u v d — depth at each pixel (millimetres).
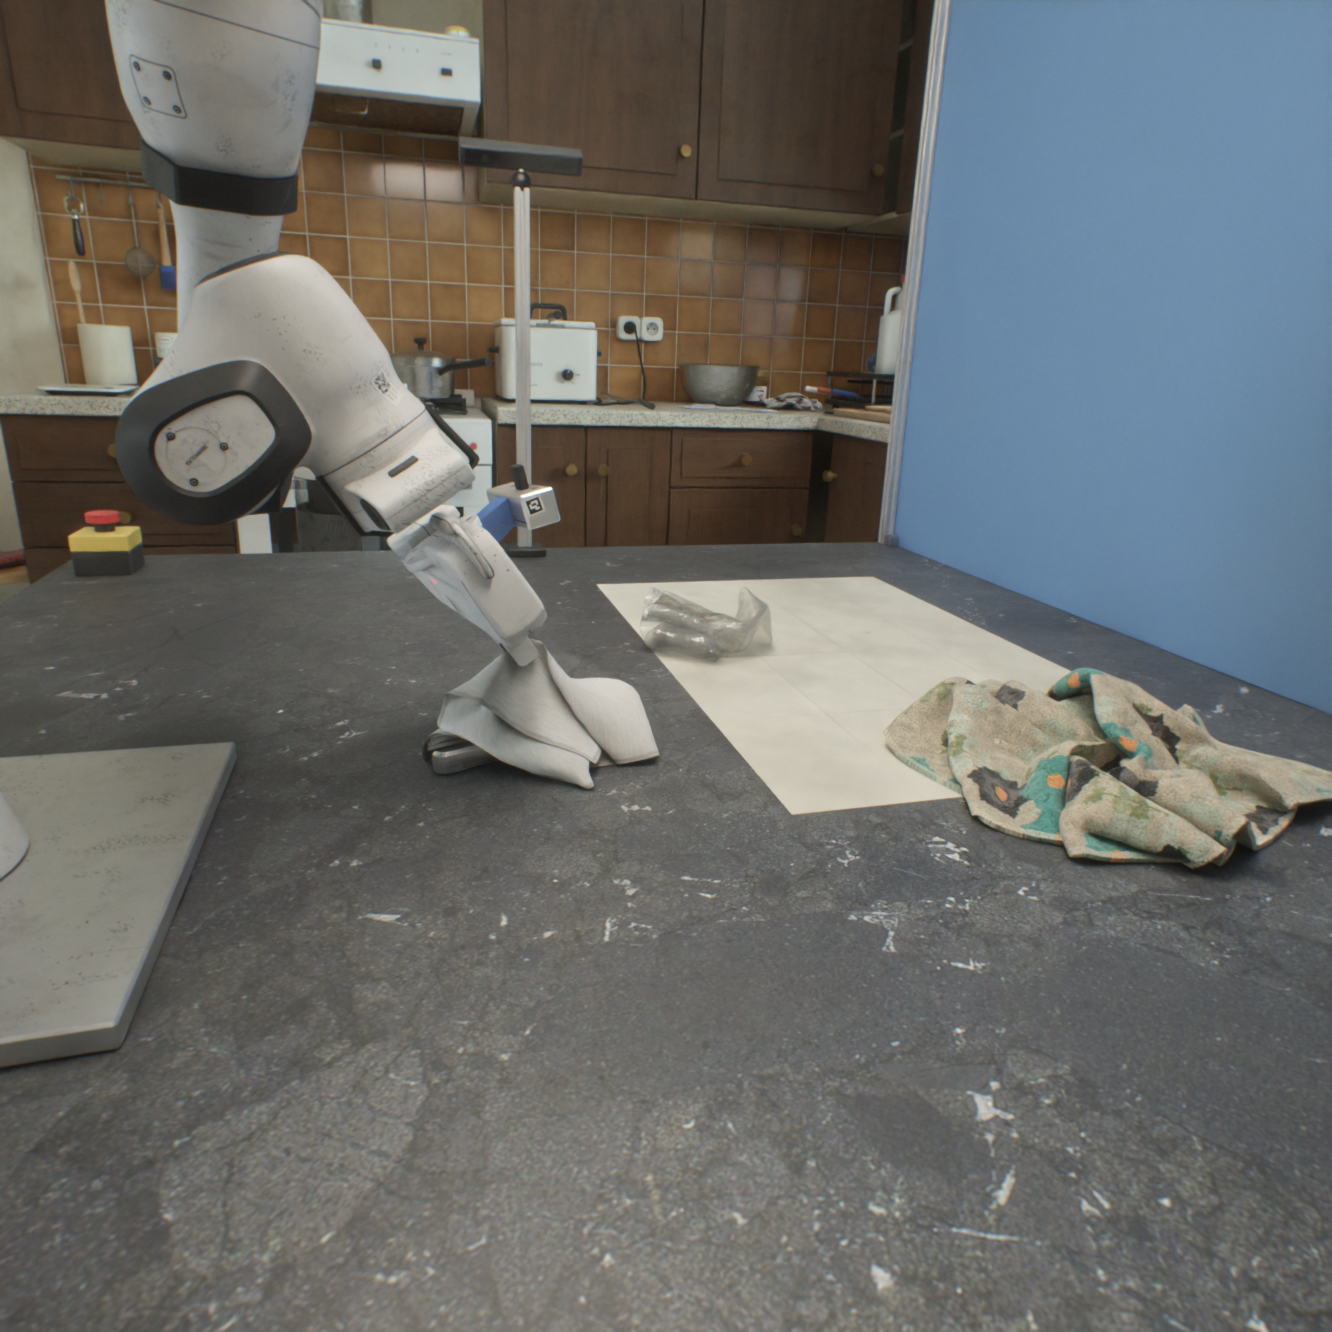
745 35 2410
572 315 2818
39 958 440
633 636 1043
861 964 483
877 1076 407
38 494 2079
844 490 2386
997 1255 327
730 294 2920
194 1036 415
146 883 504
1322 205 866
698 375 2731
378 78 2120
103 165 2366
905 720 759
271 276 551
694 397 2804
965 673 958
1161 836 586
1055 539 1240
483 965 471
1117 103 1100
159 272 2513
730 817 636
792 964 481
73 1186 340
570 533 2417
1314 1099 405
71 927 464
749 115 2470
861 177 2594
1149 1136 381
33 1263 313
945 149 1442
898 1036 432
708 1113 383
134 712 774
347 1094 385
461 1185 345
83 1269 311
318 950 477
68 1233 323
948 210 1441
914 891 553
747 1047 421
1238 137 947
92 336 2391
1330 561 872
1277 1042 438
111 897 490
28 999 413
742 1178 353
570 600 1187
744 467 2480
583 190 2432
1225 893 564
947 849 604
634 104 2391
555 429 2327
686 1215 337
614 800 654
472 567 585
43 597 1107
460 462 577
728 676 921
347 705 808
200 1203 335
